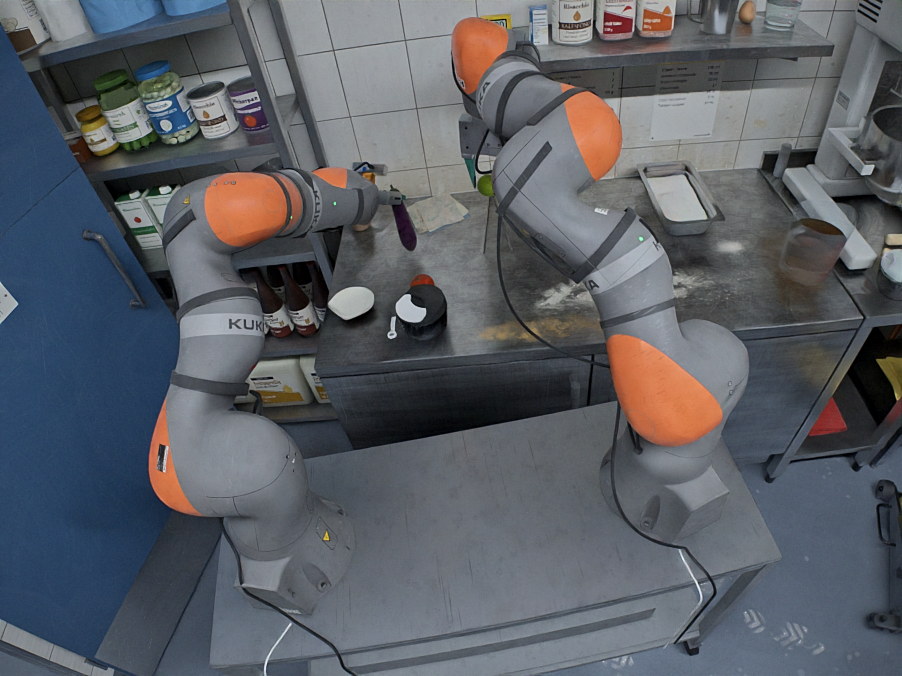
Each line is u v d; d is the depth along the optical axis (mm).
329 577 1061
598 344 1309
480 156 1718
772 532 1808
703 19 1290
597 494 1158
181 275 873
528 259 1539
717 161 1740
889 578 1637
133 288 1453
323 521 1050
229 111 1372
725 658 1560
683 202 1577
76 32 1191
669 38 1293
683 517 991
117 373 1481
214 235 871
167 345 1668
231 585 1094
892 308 1277
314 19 1401
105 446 1455
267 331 1925
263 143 1336
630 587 1018
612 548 1075
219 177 872
